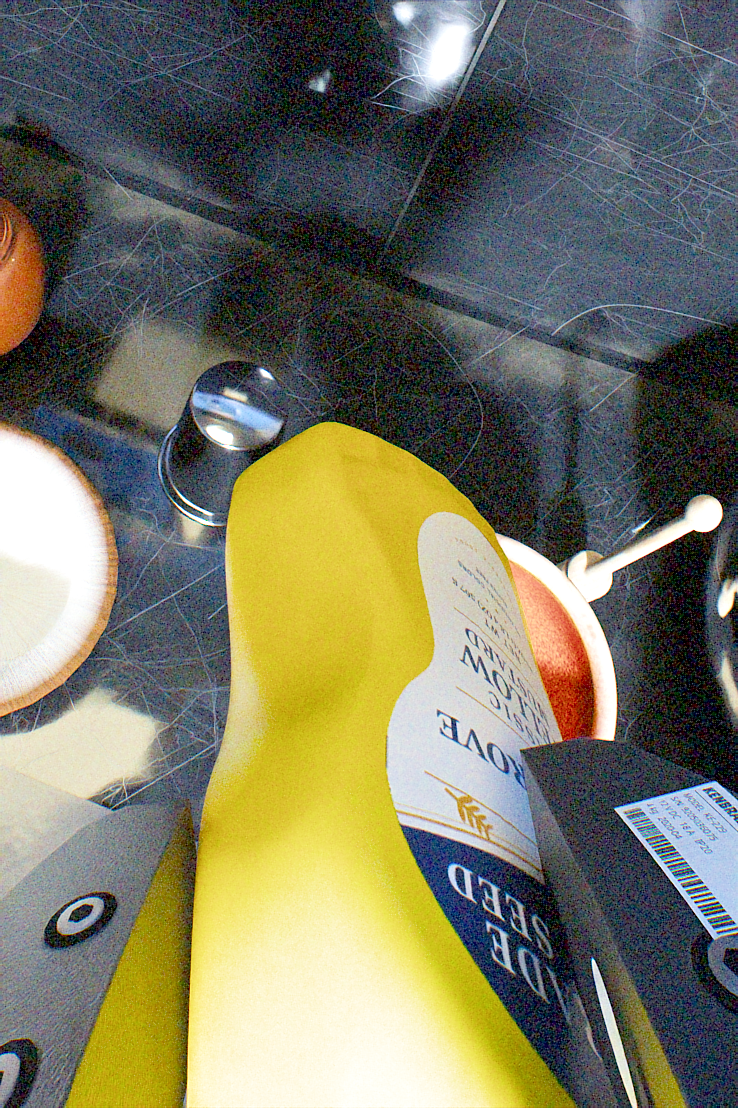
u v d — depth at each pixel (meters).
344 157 0.354
